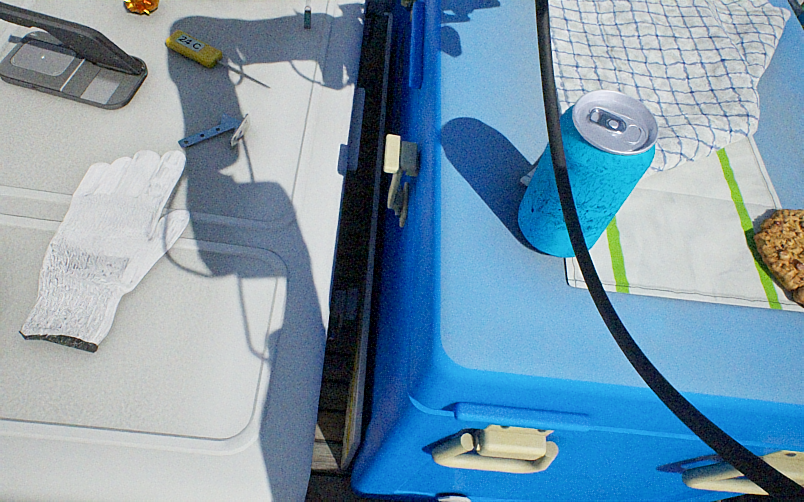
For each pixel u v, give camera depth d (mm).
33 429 459
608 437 490
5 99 635
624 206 480
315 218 618
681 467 597
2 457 448
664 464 590
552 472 652
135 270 540
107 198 572
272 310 550
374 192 941
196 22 754
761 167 535
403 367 496
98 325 502
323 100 715
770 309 449
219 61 709
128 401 486
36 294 522
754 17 652
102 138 629
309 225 612
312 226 612
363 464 718
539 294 421
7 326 503
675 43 594
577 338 407
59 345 501
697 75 572
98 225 553
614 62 574
